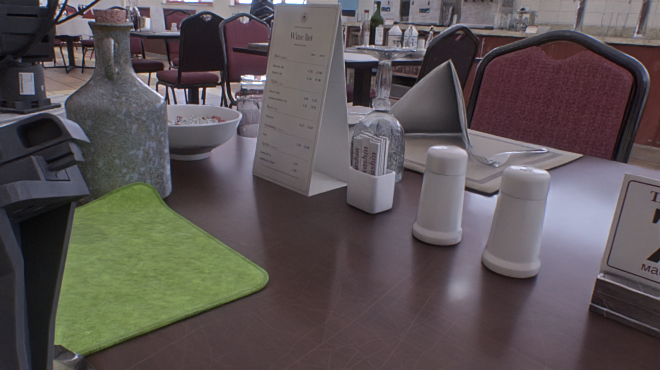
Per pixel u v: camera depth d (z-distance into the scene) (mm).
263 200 539
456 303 360
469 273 404
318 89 541
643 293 332
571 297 376
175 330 313
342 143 591
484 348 311
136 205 494
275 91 590
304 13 552
